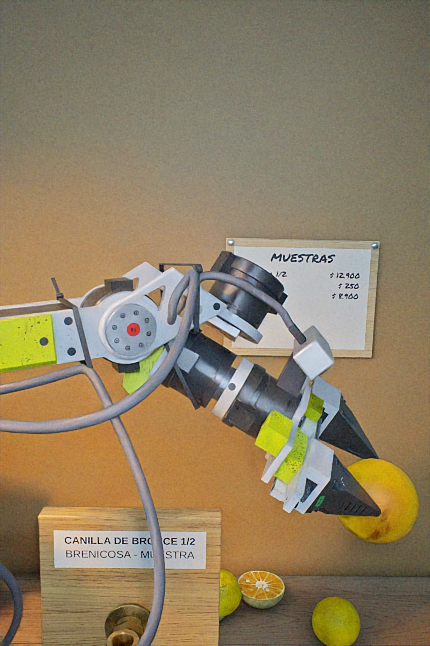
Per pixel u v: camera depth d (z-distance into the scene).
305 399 0.492
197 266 0.444
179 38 0.772
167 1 0.763
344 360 0.853
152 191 0.805
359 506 0.456
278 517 0.895
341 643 0.727
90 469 0.875
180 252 0.821
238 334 0.510
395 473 0.490
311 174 0.806
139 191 0.805
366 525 0.478
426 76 0.787
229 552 0.903
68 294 0.828
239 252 0.816
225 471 0.880
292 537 0.901
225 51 0.776
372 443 0.877
